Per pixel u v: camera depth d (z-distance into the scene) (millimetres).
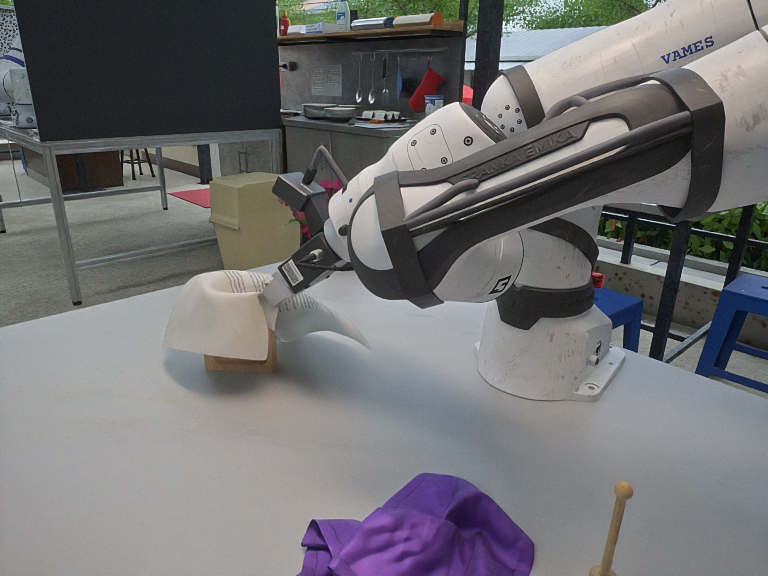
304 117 3844
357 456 577
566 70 527
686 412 662
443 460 573
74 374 725
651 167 341
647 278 2830
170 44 2819
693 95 328
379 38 3718
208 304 652
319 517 496
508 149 378
